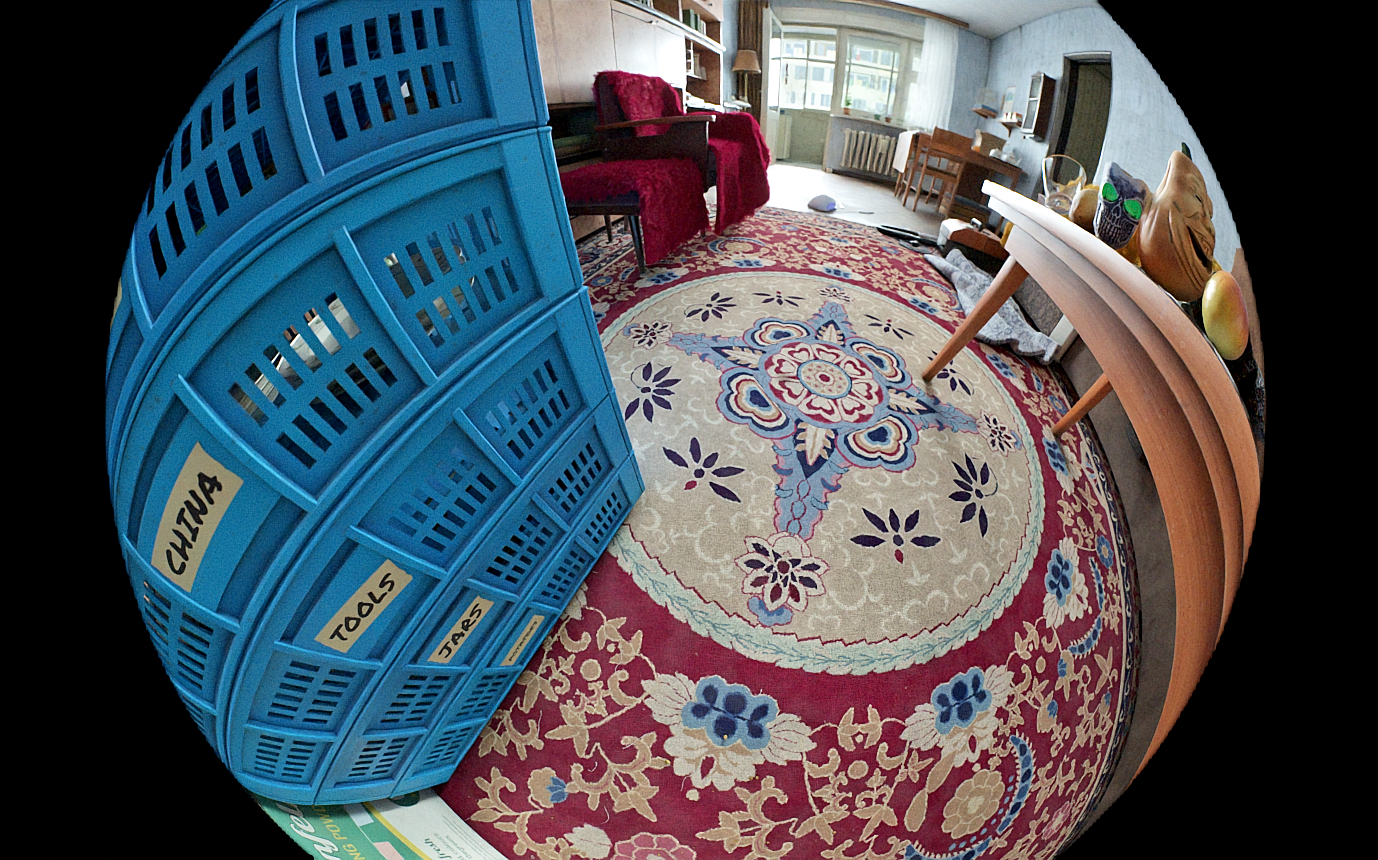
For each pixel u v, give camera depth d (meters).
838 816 0.186
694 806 0.221
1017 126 1.379
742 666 0.350
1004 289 0.417
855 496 0.511
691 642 0.376
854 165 3.362
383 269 0.111
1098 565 0.306
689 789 0.239
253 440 0.067
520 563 0.290
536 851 0.150
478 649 0.249
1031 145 1.284
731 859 0.159
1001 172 1.605
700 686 0.335
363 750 0.103
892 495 0.504
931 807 0.153
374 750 0.114
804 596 0.408
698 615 0.402
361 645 0.123
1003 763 0.155
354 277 0.095
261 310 0.060
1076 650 0.223
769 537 0.475
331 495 0.107
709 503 0.521
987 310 0.471
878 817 0.169
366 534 0.129
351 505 0.119
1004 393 0.660
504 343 0.195
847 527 0.474
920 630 0.346
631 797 0.230
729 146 1.144
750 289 1.020
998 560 0.388
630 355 0.798
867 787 0.208
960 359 0.758
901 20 1.623
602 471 0.392
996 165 1.591
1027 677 0.238
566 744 0.276
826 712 0.294
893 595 0.390
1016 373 0.715
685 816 0.211
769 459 0.574
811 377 0.718
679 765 0.262
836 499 0.510
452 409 0.172
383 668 0.137
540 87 0.126
